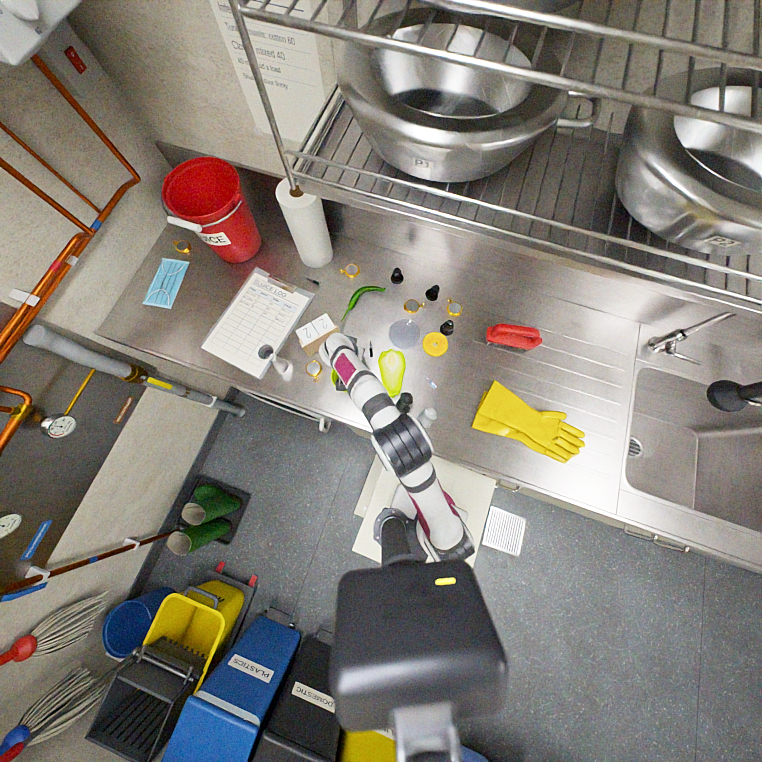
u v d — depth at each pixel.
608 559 1.516
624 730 1.334
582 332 0.876
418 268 0.938
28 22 0.342
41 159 0.656
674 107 0.251
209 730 0.891
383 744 0.999
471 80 0.472
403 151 0.393
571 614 1.454
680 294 0.427
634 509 0.747
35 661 1.054
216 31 0.567
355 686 0.146
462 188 0.491
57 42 0.607
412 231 0.852
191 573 1.512
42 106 0.645
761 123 0.243
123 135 0.804
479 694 0.149
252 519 1.578
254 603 1.475
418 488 0.391
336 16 0.489
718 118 0.248
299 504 1.596
